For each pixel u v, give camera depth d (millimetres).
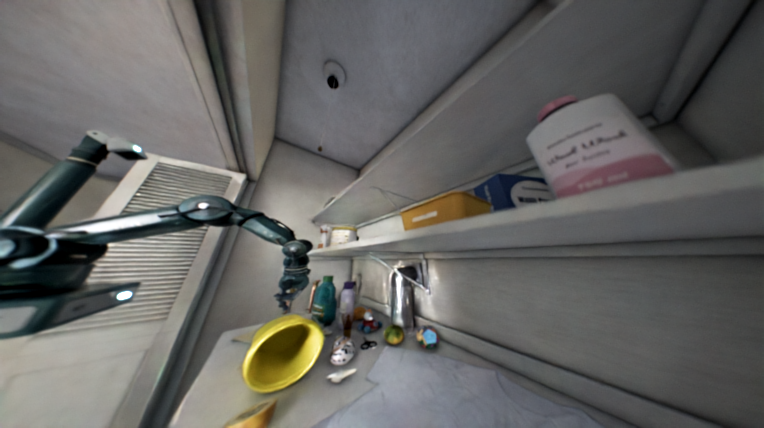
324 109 1041
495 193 362
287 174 1251
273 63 680
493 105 322
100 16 637
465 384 375
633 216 118
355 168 1719
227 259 894
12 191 1347
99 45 722
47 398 476
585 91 296
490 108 328
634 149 140
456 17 649
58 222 1580
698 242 275
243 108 559
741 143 245
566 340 375
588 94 302
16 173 1341
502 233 194
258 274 958
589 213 109
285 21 655
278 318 518
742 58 205
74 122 1118
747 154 244
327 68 804
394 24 667
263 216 410
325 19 651
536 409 313
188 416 308
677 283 291
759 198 83
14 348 472
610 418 296
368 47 739
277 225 419
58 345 508
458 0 607
